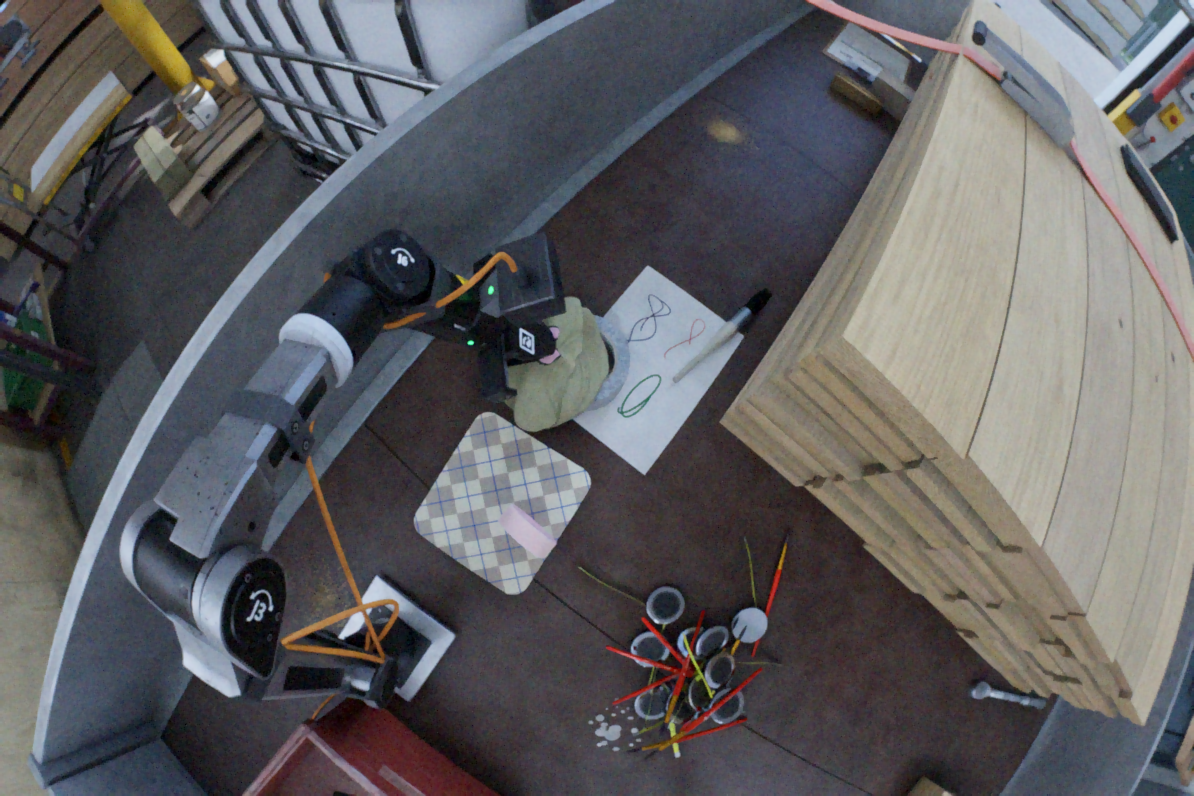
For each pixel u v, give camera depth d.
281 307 0.367
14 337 0.807
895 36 0.403
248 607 0.172
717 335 0.603
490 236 0.615
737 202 0.670
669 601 0.535
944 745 0.467
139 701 0.404
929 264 0.257
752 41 0.779
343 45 0.607
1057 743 0.388
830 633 0.529
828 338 0.273
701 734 0.479
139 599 0.349
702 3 0.534
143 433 0.287
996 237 0.267
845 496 0.439
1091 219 0.289
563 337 0.550
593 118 0.592
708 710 0.445
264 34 0.634
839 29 0.825
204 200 1.387
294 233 0.327
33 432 1.041
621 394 0.601
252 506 0.197
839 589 0.543
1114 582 0.197
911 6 0.698
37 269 1.234
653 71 0.609
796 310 0.513
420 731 0.499
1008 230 0.270
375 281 0.302
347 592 0.541
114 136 1.312
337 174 0.339
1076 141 0.330
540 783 0.484
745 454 0.585
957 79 0.322
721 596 0.545
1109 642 0.183
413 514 0.567
